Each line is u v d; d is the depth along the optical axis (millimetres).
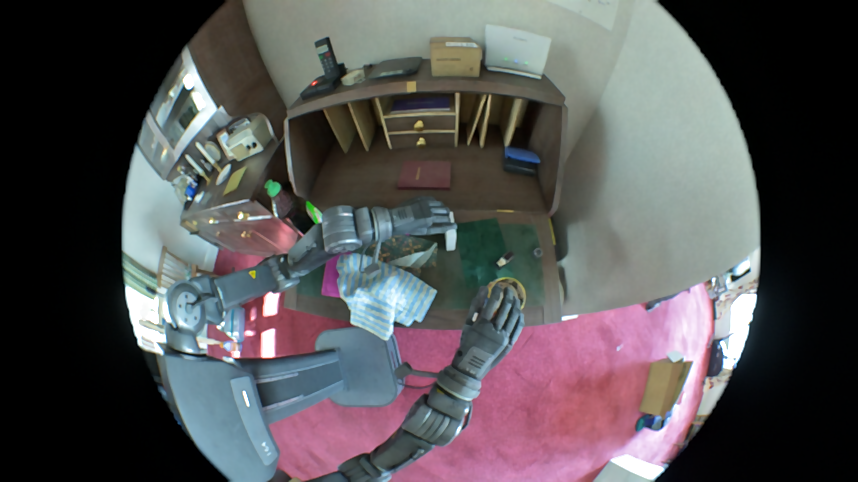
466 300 464
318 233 304
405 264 483
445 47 319
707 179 128
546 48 324
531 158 549
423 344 1071
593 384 866
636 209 454
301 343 1041
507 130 619
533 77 419
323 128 618
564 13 238
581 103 573
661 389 509
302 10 203
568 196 925
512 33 307
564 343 1023
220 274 1218
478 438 798
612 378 852
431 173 600
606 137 554
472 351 228
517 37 315
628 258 497
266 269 342
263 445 99
